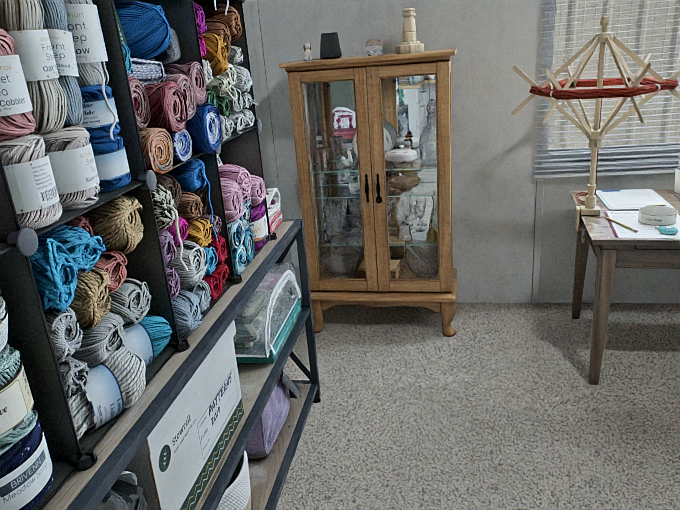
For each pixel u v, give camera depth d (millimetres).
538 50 2233
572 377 2020
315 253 2349
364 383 2078
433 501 1540
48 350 726
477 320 2466
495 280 2579
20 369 680
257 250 1527
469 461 1670
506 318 2464
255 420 1330
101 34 859
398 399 1968
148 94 989
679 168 2128
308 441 1799
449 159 2114
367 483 1616
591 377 1963
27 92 691
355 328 2483
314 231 2322
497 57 2264
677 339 2207
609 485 1547
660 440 1702
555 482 1575
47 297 715
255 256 1492
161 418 896
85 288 786
